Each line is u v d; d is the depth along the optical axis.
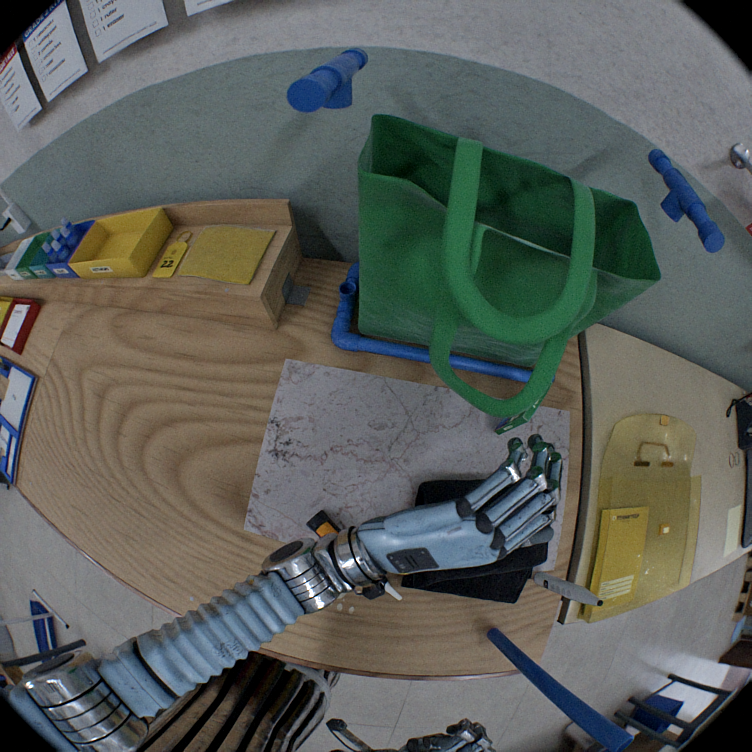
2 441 0.383
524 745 0.567
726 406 0.470
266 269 0.432
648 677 0.597
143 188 0.426
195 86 0.242
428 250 0.301
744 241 0.190
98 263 0.388
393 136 0.253
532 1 0.096
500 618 0.347
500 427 0.430
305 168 0.397
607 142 0.226
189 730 0.139
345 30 0.183
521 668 0.219
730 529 0.336
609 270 0.278
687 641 0.626
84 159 0.317
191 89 0.246
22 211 0.395
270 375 0.480
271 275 0.436
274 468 0.428
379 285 0.364
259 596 0.219
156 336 0.503
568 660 0.798
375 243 0.294
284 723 0.241
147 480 0.410
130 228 0.464
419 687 0.811
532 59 0.170
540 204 0.276
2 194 0.287
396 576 0.378
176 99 0.256
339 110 0.296
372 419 0.458
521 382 0.484
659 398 0.477
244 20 0.157
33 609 0.615
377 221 0.262
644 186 0.252
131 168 0.372
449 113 0.276
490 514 0.216
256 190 0.446
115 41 0.106
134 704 0.079
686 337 0.485
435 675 0.313
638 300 0.462
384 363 0.490
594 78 0.155
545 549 0.365
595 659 0.770
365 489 0.422
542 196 0.263
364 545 0.257
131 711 0.073
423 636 0.341
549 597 0.354
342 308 0.492
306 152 0.368
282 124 0.321
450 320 0.256
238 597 0.211
